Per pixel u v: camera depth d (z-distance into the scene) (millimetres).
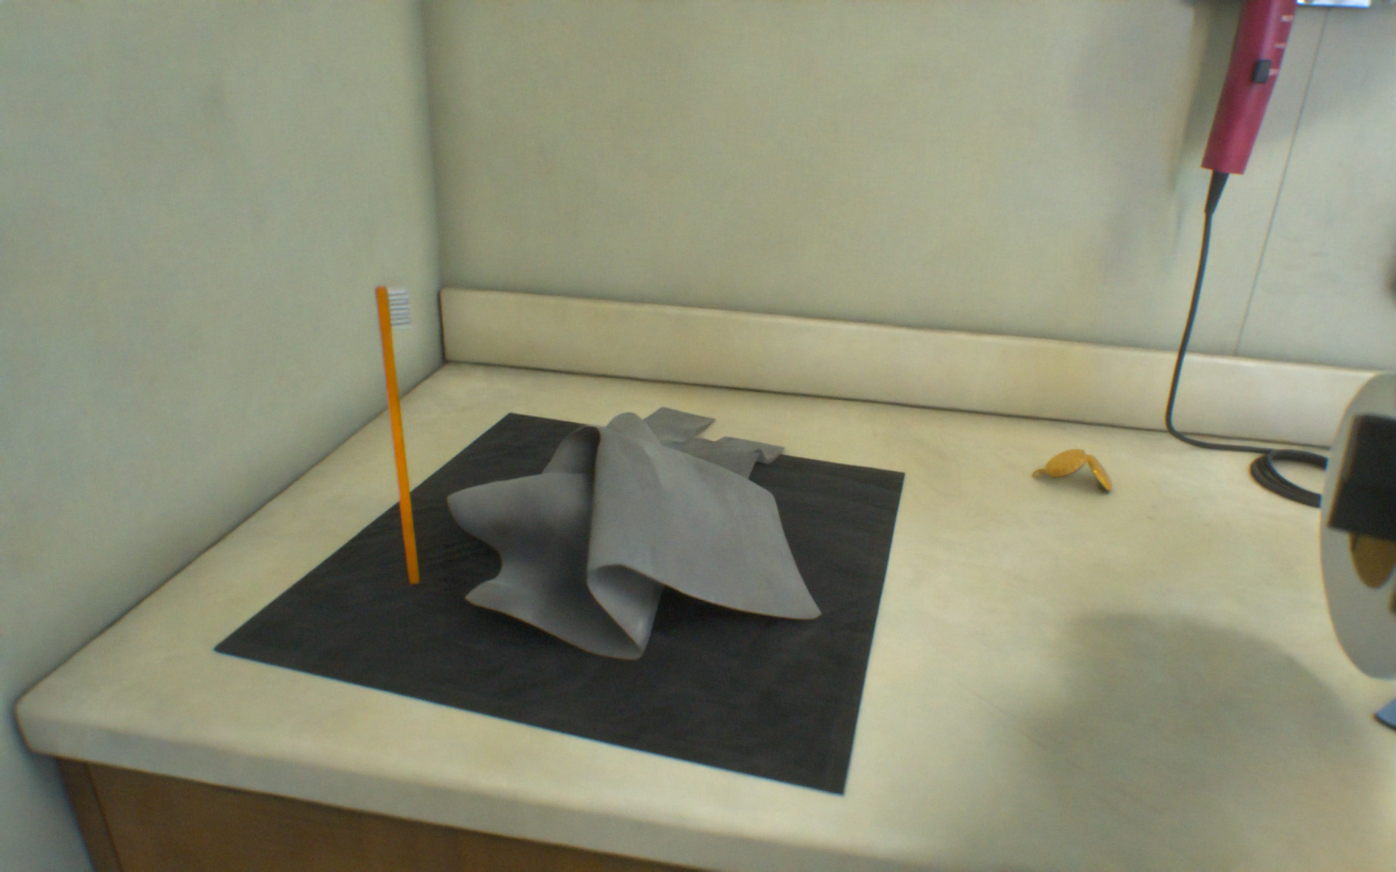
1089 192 773
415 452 727
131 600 532
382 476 688
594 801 414
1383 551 423
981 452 773
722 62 777
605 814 413
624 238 853
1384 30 691
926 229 807
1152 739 464
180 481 564
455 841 453
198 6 535
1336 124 722
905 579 590
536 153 834
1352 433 341
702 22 767
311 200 670
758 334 851
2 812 456
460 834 451
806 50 763
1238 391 802
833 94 774
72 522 484
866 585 580
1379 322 777
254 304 618
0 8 411
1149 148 752
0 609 445
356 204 730
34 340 450
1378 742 467
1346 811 424
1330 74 709
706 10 763
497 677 485
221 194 573
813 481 709
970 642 532
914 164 786
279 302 645
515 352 898
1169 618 562
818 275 839
